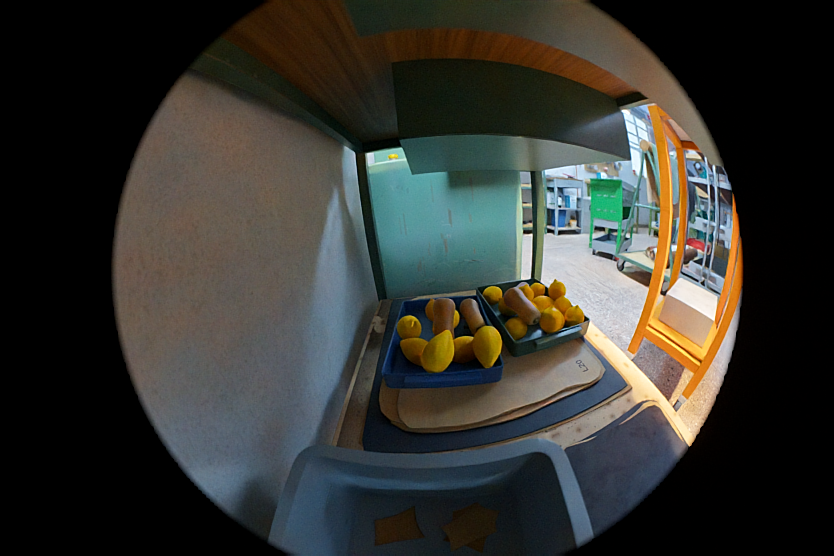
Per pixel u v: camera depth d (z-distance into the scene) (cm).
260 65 11.0
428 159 45.2
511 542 7.7
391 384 39.2
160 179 6.6
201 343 13.3
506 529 10.3
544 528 6.4
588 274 128.6
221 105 12.3
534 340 42.5
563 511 6.3
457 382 36.0
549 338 41.7
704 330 17.1
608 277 117.8
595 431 21.3
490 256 105.6
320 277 49.2
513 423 29.0
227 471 7.6
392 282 109.0
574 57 14.4
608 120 23.9
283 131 30.6
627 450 13.2
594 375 31.9
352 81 25.6
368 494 18.1
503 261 106.7
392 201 95.3
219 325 17.1
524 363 41.7
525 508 11.9
